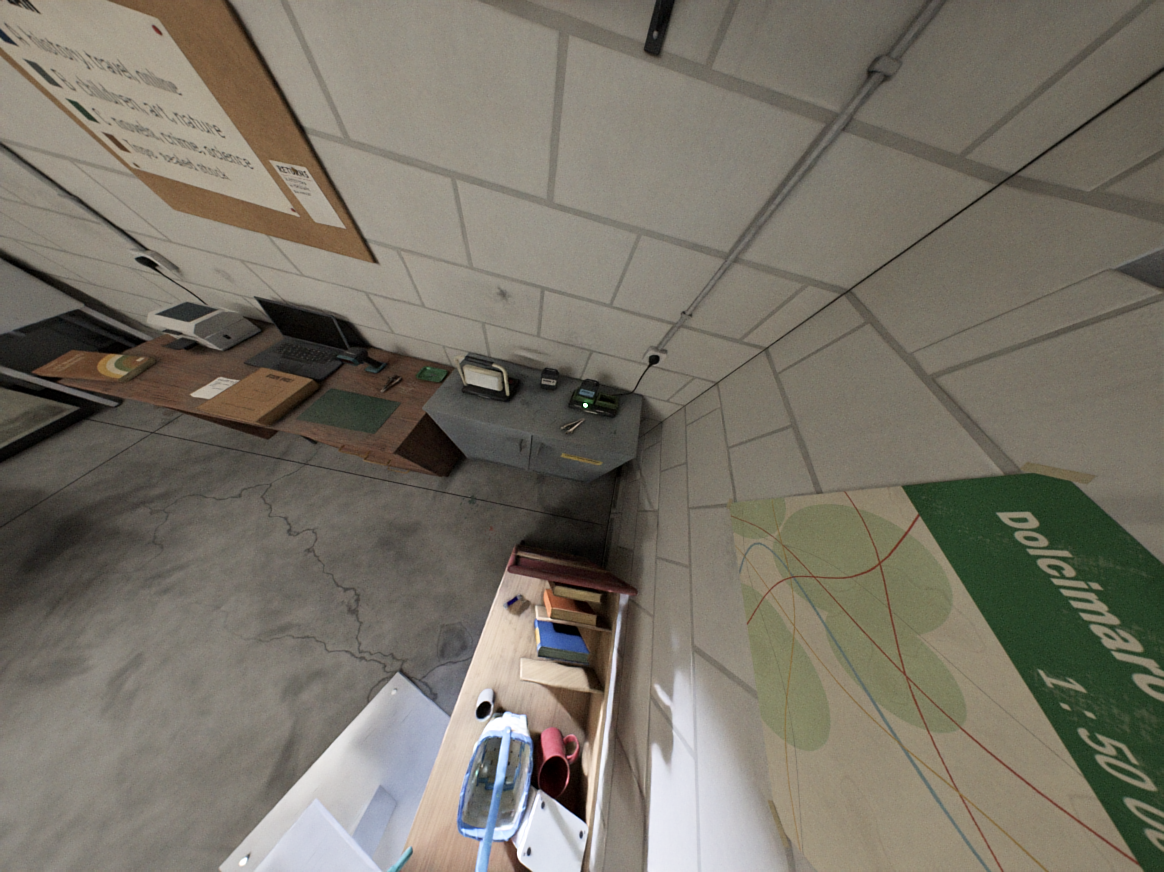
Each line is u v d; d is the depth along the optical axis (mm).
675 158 438
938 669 295
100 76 469
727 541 659
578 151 452
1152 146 285
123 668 942
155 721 892
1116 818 197
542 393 1018
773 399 681
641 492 1291
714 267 590
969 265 397
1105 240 292
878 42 312
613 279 664
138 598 1047
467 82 403
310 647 1062
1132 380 250
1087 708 219
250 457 1426
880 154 392
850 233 487
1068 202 327
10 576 1014
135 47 426
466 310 866
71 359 864
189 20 389
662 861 526
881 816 297
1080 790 211
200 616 1052
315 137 504
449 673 1098
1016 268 350
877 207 447
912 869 268
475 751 589
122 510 1193
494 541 1424
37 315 1142
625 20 330
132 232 824
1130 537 226
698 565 727
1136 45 287
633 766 692
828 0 295
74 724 858
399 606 1190
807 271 561
